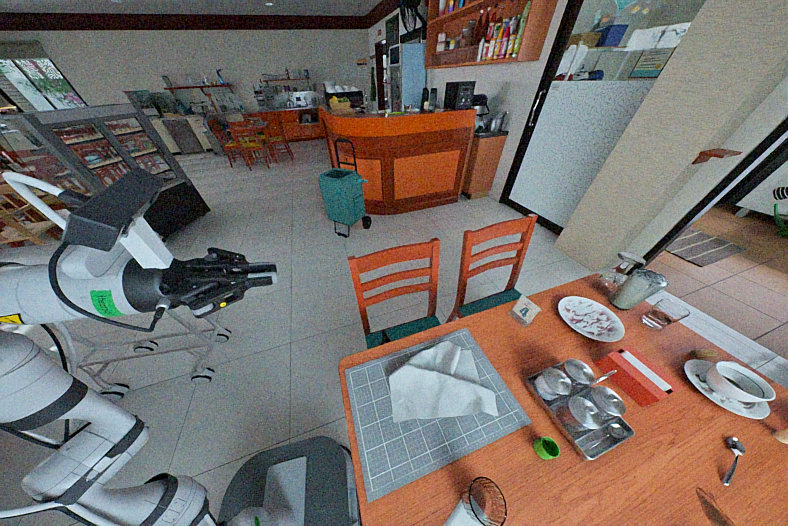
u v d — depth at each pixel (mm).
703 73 1198
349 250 2369
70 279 231
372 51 6020
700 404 564
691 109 1263
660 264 2013
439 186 2892
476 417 560
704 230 2385
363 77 6565
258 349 1533
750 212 2542
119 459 351
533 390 586
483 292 1844
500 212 2867
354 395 610
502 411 567
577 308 793
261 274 320
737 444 501
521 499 452
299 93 6080
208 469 1065
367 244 2440
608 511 435
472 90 2259
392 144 2357
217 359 1489
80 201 189
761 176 2559
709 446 502
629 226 1652
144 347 1479
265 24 5309
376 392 614
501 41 2229
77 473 313
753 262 1984
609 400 506
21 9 4065
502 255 2201
